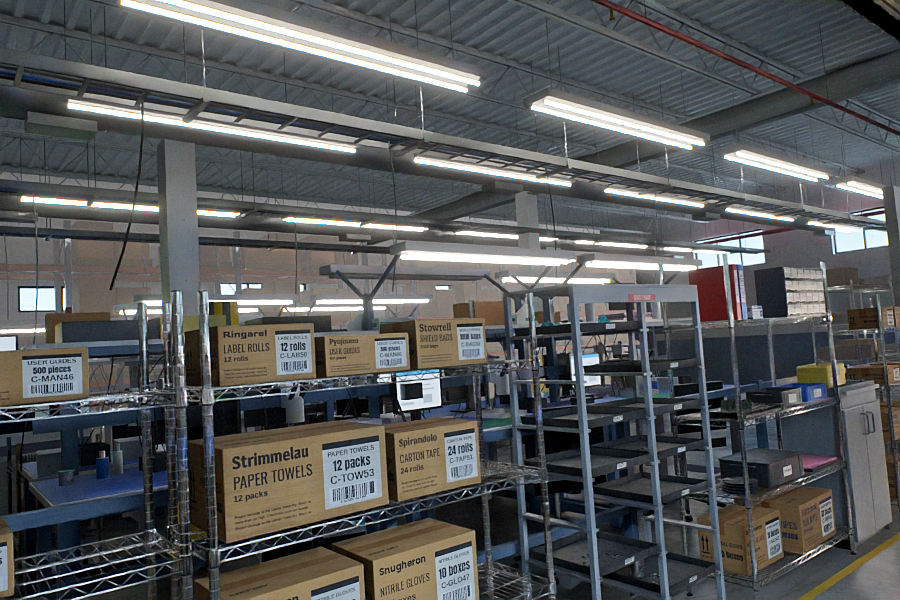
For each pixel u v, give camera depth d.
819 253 14.437
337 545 2.097
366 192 12.879
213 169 10.761
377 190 12.875
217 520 1.709
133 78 3.590
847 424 4.054
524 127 9.672
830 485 4.107
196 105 3.874
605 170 6.179
